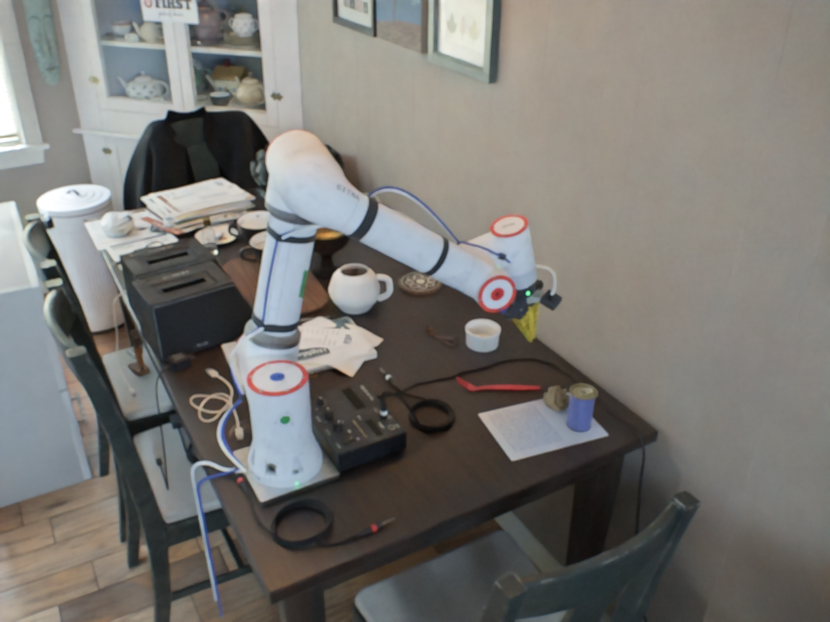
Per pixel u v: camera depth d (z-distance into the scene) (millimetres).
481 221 2163
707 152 1419
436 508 1480
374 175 2702
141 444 2088
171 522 1885
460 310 2141
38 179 3547
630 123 1573
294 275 1474
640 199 1601
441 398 1787
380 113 2546
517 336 2026
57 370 2402
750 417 1481
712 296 1493
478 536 2438
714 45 1347
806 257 1289
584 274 1822
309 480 1519
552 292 1614
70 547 2370
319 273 2303
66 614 2154
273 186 1399
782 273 1339
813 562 1426
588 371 1899
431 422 1709
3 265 2369
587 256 1796
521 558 1758
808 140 1233
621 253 1692
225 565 2322
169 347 1879
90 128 3524
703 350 1548
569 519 2135
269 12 2983
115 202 3687
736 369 1483
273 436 1458
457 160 2196
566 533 2166
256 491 1490
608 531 1985
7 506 2517
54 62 3330
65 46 3352
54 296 1768
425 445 1641
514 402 1776
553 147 1808
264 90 3228
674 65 1436
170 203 2607
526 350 1968
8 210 2749
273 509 1471
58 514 2492
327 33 2759
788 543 1469
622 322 1744
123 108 3413
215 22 3177
